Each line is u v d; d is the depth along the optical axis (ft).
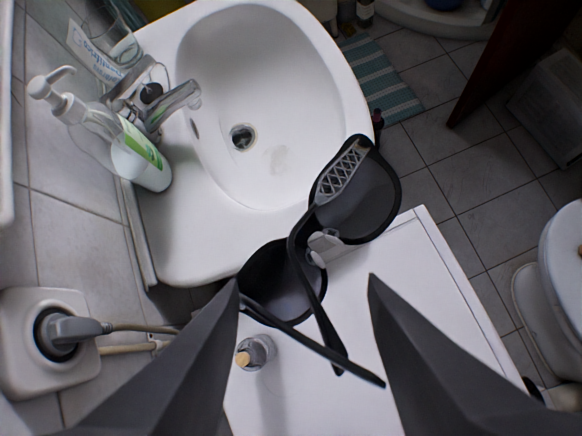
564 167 3.930
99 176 1.409
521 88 3.922
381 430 1.225
